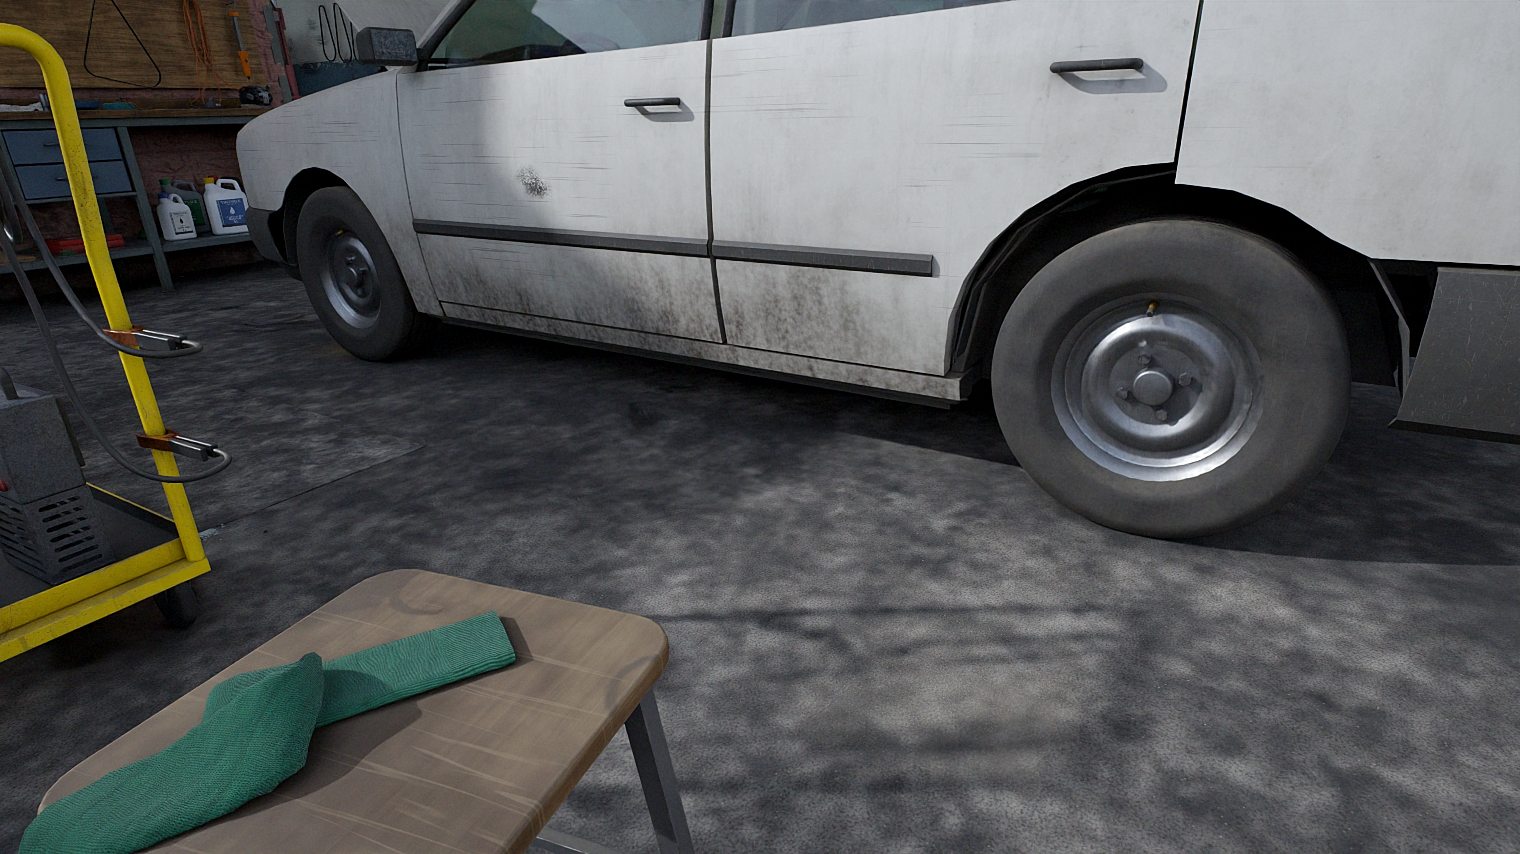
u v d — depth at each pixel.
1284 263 1.310
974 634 1.307
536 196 2.114
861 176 1.611
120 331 1.138
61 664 1.290
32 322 3.645
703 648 1.293
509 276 2.294
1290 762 1.037
